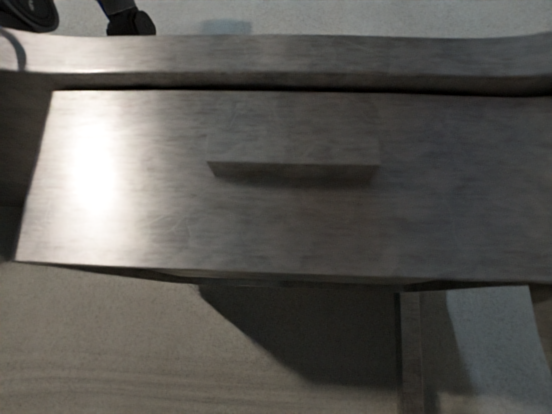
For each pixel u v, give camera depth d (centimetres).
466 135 27.7
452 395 65.4
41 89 30.9
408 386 59.9
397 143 27.7
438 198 26.4
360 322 69.6
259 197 27.0
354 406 65.6
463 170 26.9
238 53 28.2
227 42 28.5
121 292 73.0
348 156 24.4
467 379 66.0
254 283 63.4
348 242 25.8
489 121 28.0
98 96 30.0
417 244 25.6
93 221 27.1
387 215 26.3
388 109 28.6
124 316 71.7
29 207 27.6
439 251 25.4
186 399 67.1
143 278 49.5
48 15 43.2
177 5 92.3
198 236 26.4
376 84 28.6
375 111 28.6
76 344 70.5
